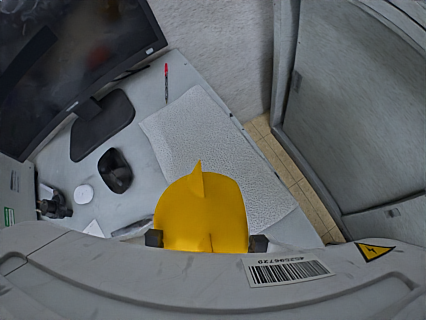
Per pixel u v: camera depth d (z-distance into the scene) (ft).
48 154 1.447
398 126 0.867
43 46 0.655
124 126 1.272
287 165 3.046
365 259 0.174
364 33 0.750
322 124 1.828
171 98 1.292
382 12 0.481
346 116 1.394
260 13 1.656
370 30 0.692
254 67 2.370
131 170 1.145
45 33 0.607
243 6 1.513
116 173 1.075
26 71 0.682
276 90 2.173
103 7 0.700
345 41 0.941
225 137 1.066
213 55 1.919
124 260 0.192
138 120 1.286
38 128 1.014
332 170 2.079
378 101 0.959
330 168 2.106
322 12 0.939
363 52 0.855
